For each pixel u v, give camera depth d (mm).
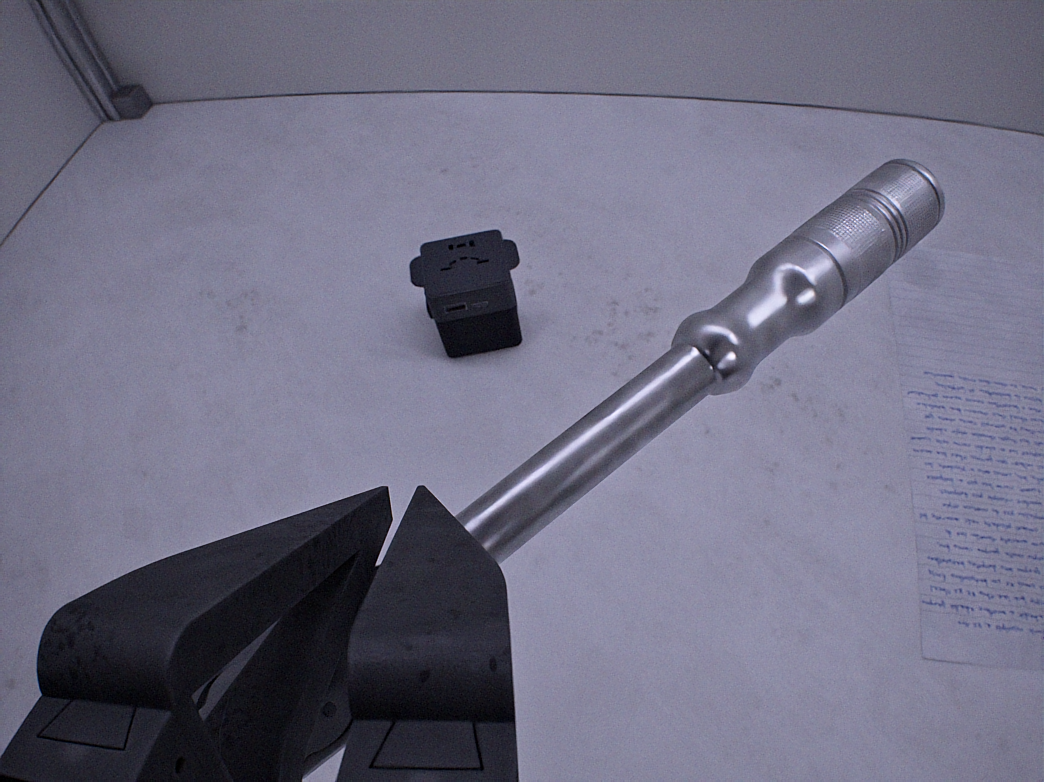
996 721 271
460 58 540
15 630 325
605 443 150
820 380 377
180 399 404
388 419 384
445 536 105
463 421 379
